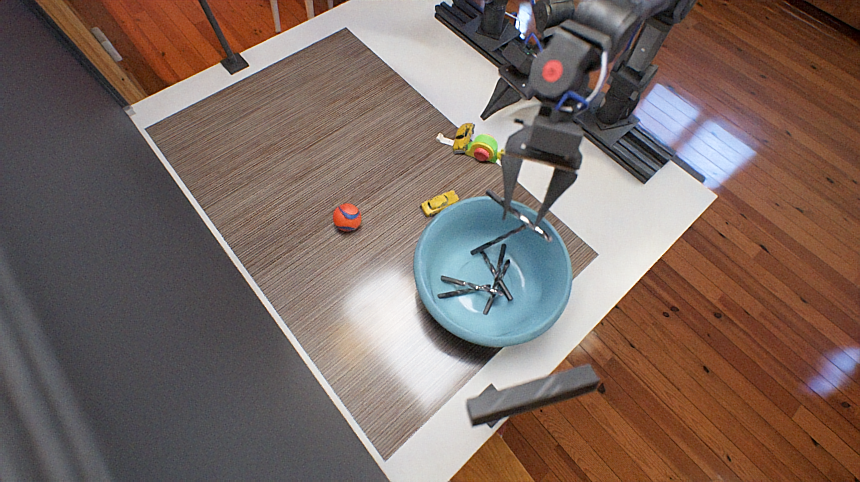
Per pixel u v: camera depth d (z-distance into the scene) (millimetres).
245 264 867
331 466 432
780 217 1878
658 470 1394
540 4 854
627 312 1640
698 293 1691
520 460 1388
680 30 2440
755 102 2201
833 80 2308
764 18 2530
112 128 681
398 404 759
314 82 1109
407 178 984
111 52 1734
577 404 1476
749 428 1468
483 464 1110
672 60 2319
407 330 821
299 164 987
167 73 2093
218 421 263
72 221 277
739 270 1748
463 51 1192
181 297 375
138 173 609
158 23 2254
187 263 489
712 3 2573
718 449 1432
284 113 1056
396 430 740
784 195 1935
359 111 1071
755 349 1598
